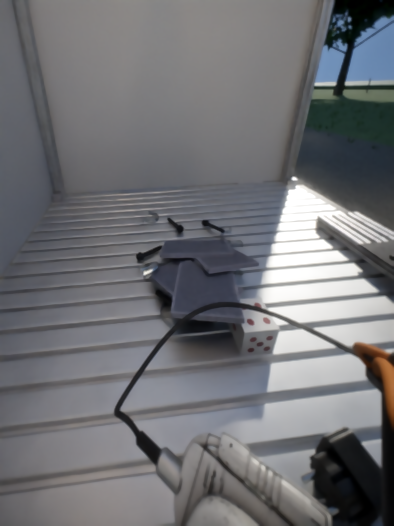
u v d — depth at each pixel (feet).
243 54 2.337
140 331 1.176
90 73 2.289
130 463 0.770
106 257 1.739
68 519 0.667
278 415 0.862
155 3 2.109
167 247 1.640
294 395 0.945
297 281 1.445
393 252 1.471
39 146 2.318
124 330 1.183
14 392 0.984
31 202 2.069
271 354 1.057
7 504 0.694
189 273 1.340
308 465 0.747
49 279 1.521
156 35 2.209
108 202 2.530
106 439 0.817
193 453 0.362
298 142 2.662
